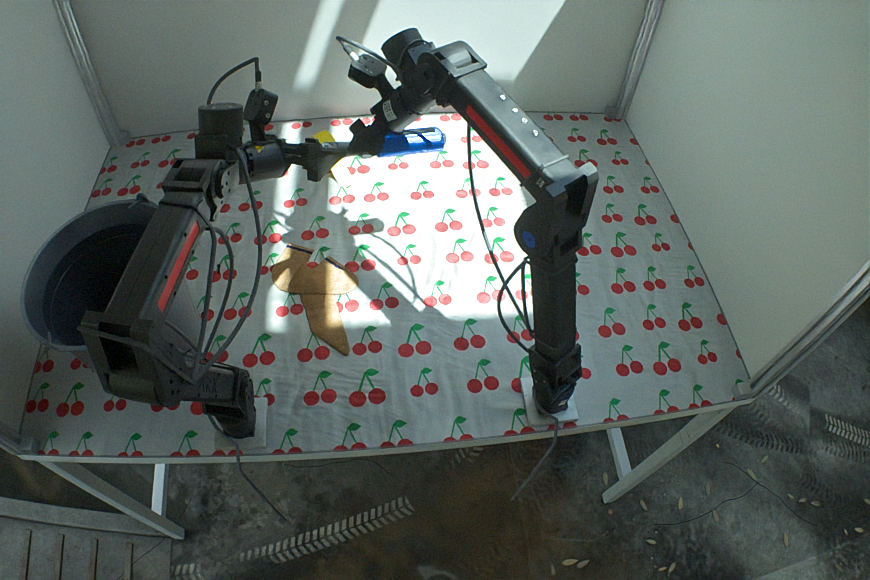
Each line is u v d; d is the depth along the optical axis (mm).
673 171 1224
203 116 641
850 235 688
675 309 1066
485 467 1734
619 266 1126
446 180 1252
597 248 1152
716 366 989
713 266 1093
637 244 1166
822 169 735
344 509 1631
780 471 1721
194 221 586
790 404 1886
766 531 1589
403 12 1156
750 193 940
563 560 1555
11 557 1283
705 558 1545
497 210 1203
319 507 1629
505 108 641
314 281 1058
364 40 1206
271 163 727
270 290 1050
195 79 1220
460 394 940
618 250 1152
